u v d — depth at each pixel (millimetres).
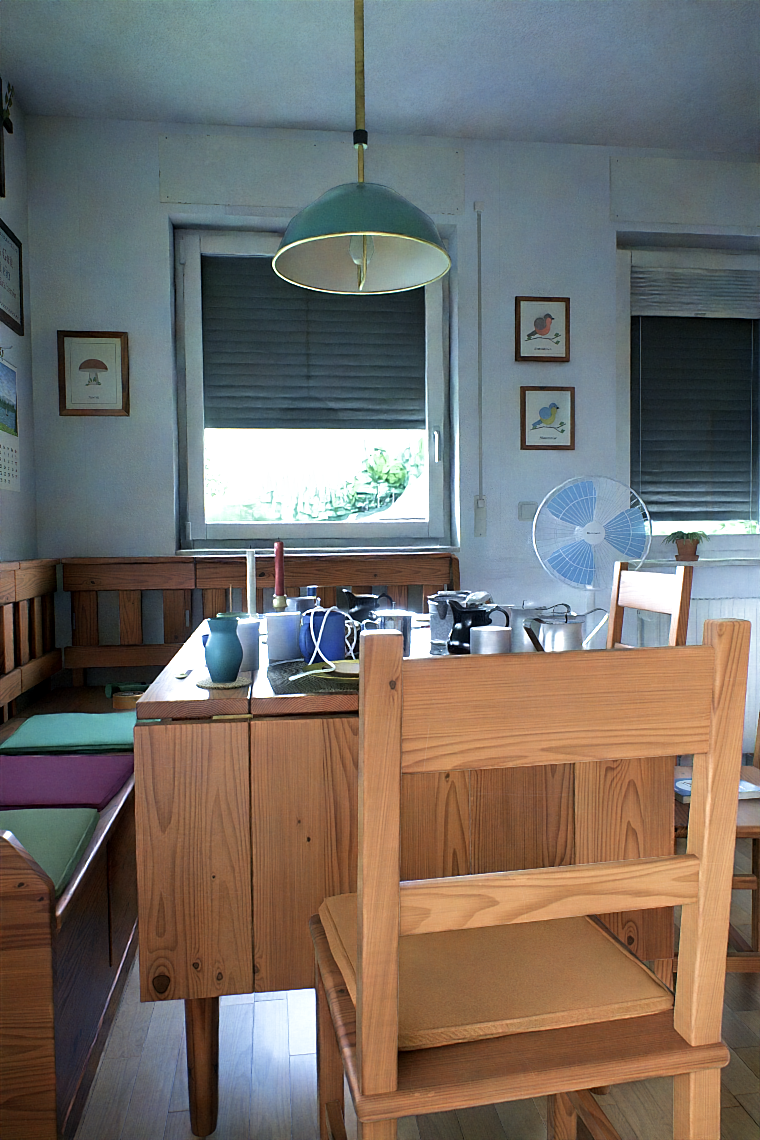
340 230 1656
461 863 1260
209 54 2565
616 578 2465
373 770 727
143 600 3036
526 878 782
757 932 1833
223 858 1212
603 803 1287
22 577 2490
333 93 2799
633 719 779
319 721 1223
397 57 2592
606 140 3154
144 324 2997
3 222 2600
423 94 2811
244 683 1333
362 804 736
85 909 1421
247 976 1224
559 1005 884
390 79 2717
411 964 954
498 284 3163
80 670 2949
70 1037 1306
